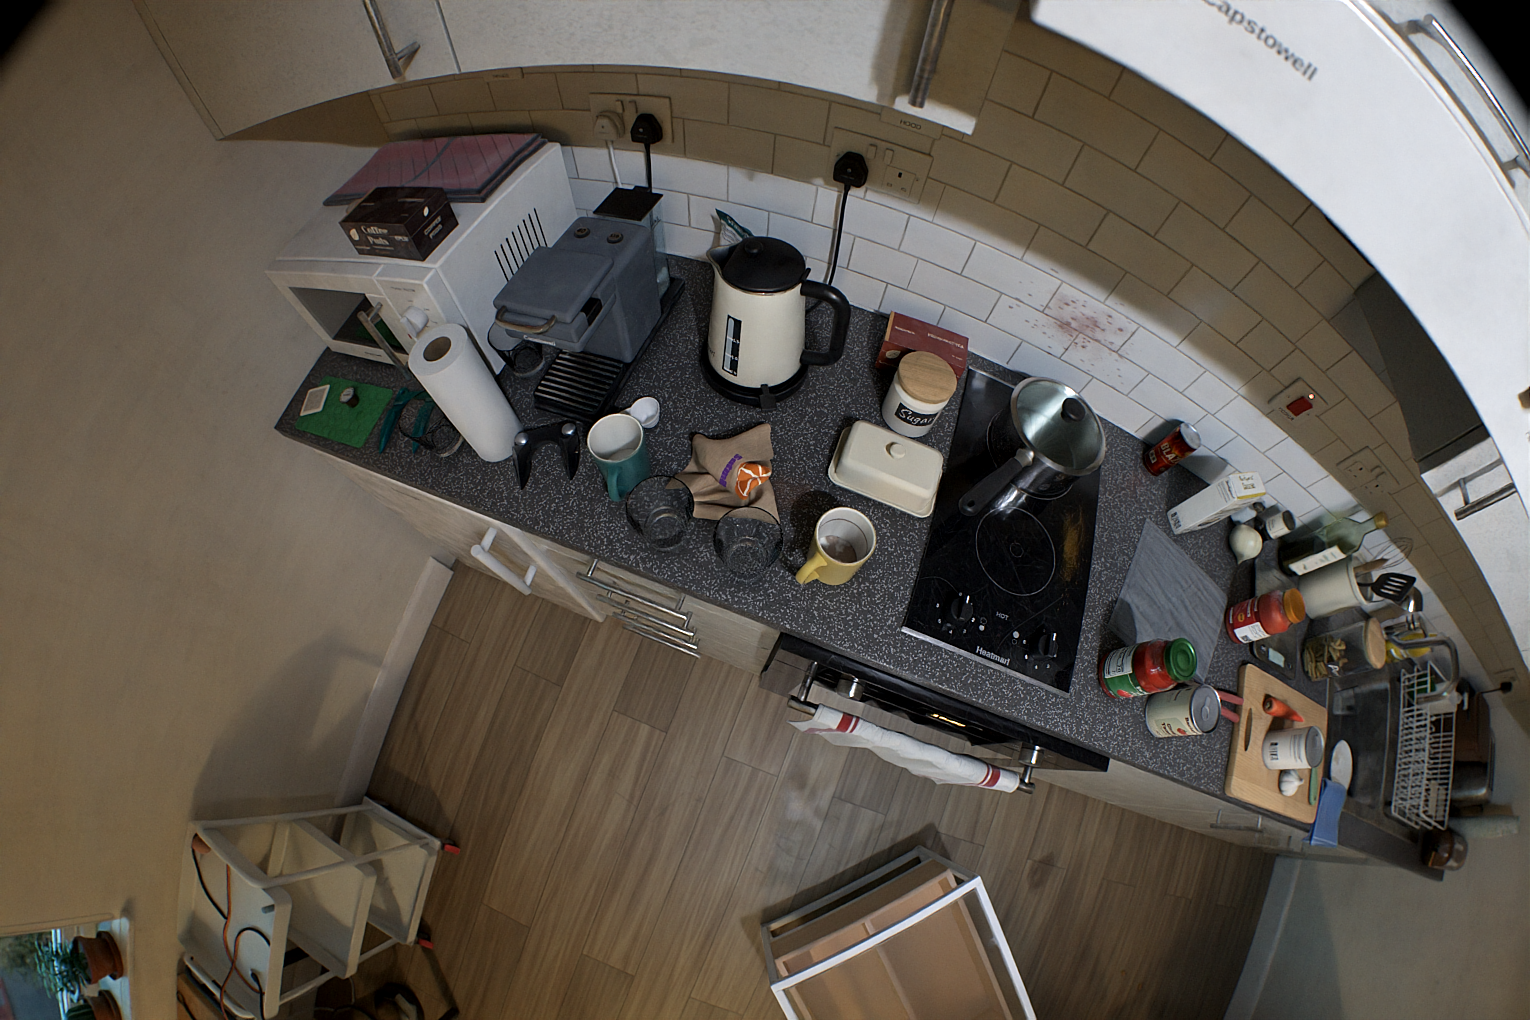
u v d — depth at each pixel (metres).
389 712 1.509
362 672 1.344
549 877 1.439
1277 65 0.069
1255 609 0.670
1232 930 1.393
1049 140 0.439
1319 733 0.577
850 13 0.219
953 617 0.706
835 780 1.540
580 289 0.570
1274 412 0.588
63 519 0.368
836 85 0.282
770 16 0.236
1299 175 0.109
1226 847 1.483
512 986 1.342
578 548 0.754
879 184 0.608
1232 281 0.458
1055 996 1.365
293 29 0.209
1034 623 0.730
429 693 1.555
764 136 0.595
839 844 1.494
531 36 0.273
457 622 1.613
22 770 0.301
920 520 0.768
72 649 0.423
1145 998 1.344
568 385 0.778
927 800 1.531
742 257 0.610
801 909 1.421
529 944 1.382
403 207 0.492
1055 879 1.470
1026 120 0.428
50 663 0.374
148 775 0.623
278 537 0.901
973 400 0.820
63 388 0.300
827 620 0.728
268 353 0.698
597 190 0.774
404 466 0.767
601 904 1.427
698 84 0.531
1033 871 1.477
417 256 0.541
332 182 0.626
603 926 1.411
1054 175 0.482
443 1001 1.308
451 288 0.595
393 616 1.425
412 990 1.307
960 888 1.077
